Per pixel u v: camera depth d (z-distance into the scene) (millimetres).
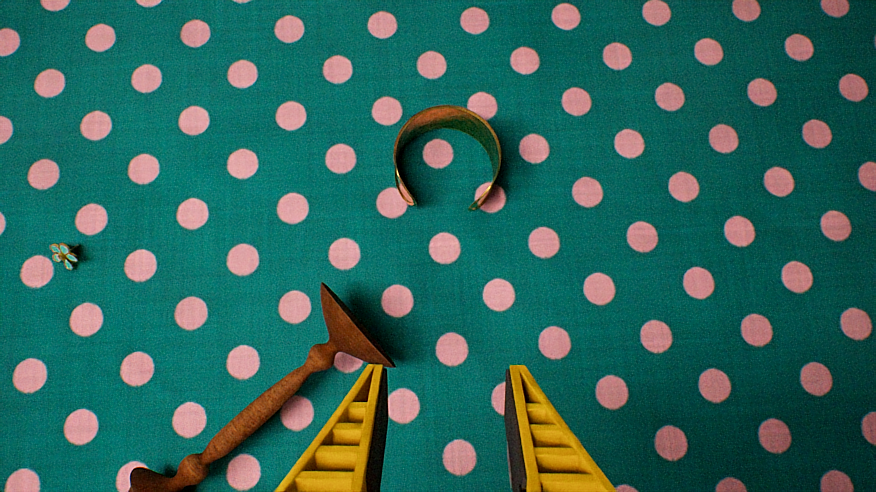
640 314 412
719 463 394
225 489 385
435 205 425
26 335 402
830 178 435
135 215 420
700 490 390
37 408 392
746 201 430
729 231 426
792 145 440
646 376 404
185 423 392
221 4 454
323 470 157
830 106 446
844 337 412
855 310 416
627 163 434
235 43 448
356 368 401
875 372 407
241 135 433
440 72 446
